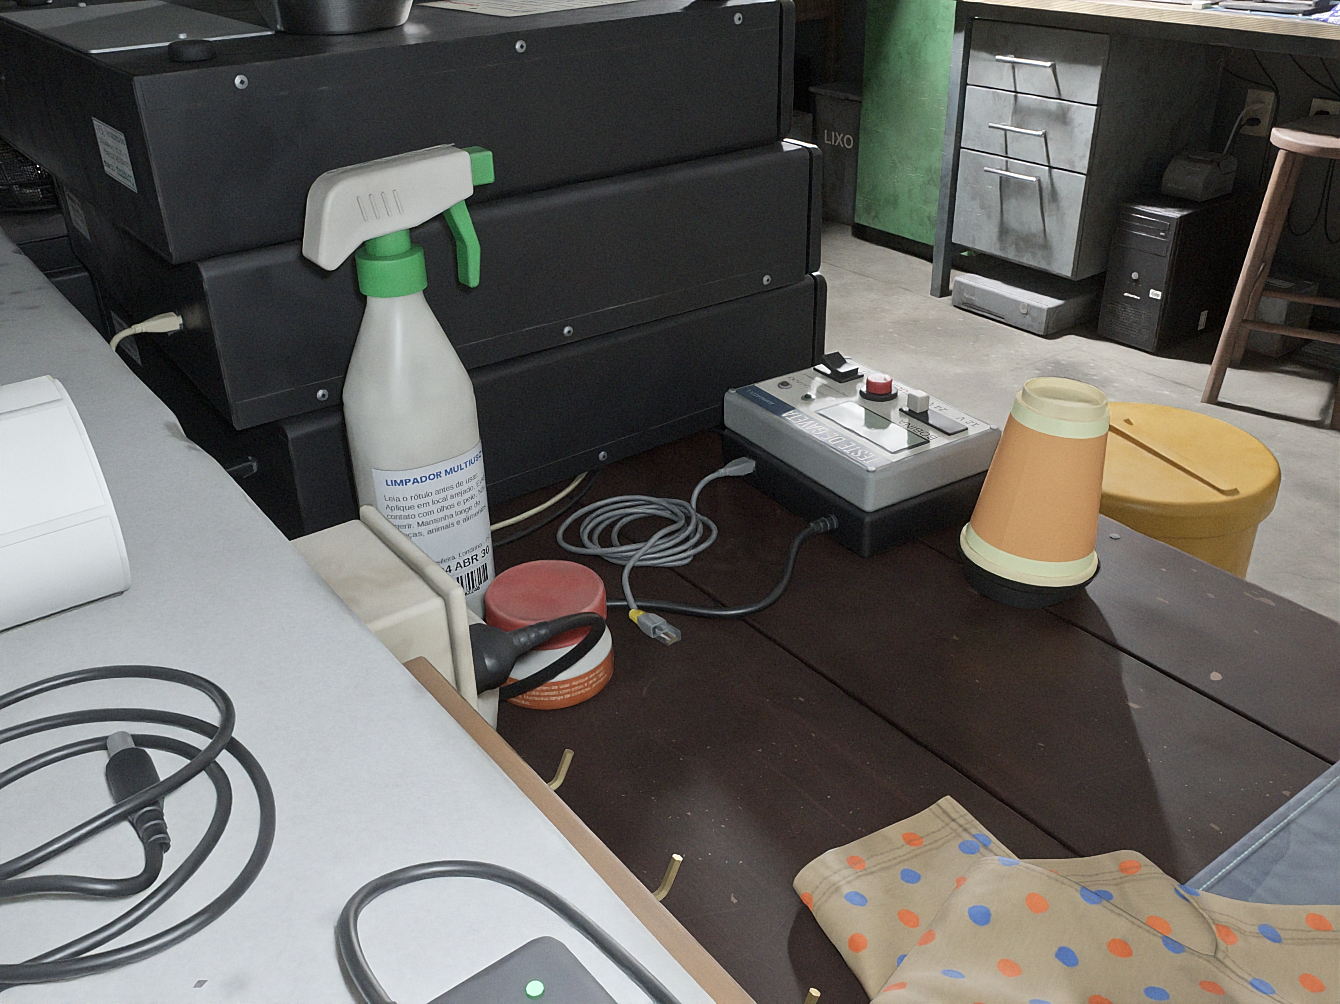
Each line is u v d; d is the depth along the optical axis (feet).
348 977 0.786
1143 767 1.829
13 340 1.835
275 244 2.082
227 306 2.033
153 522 1.326
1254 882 1.618
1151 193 10.246
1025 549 2.158
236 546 1.276
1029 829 1.721
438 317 2.272
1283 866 1.642
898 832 1.706
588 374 2.571
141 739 0.985
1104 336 10.568
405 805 0.926
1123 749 1.866
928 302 11.516
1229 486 5.426
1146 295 10.084
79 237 2.946
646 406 2.708
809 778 1.824
